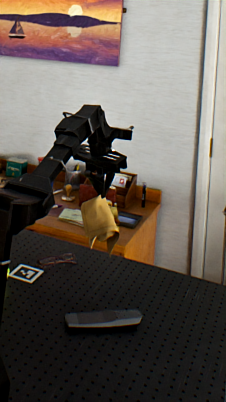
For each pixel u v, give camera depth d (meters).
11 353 1.072
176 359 1.092
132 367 1.054
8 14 2.745
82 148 1.164
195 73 2.314
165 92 2.370
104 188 1.117
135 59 2.443
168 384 1.010
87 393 0.968
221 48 2.271
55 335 1.148
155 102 2.388
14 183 0.904
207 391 0.997
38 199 0.847
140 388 0.992
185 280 1.460
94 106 1.098
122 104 2.460
